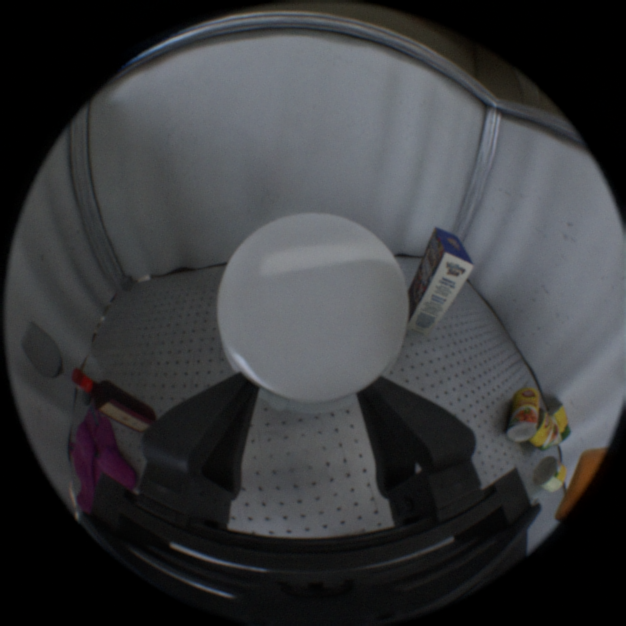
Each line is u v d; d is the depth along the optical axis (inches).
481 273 21.04
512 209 13.24
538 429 6.78
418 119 11.16
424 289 13.53
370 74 7.34
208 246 18.80
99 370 9.60
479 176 14.89
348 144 13.76
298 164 14.70
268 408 11.08
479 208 18.23
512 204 12.98
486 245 19.42
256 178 15.00
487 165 13.35
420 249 25.39
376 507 7.12
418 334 16.05
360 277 3.37
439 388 12.57
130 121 4.62
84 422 5.36
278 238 3.39
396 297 3.36
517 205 12.22
